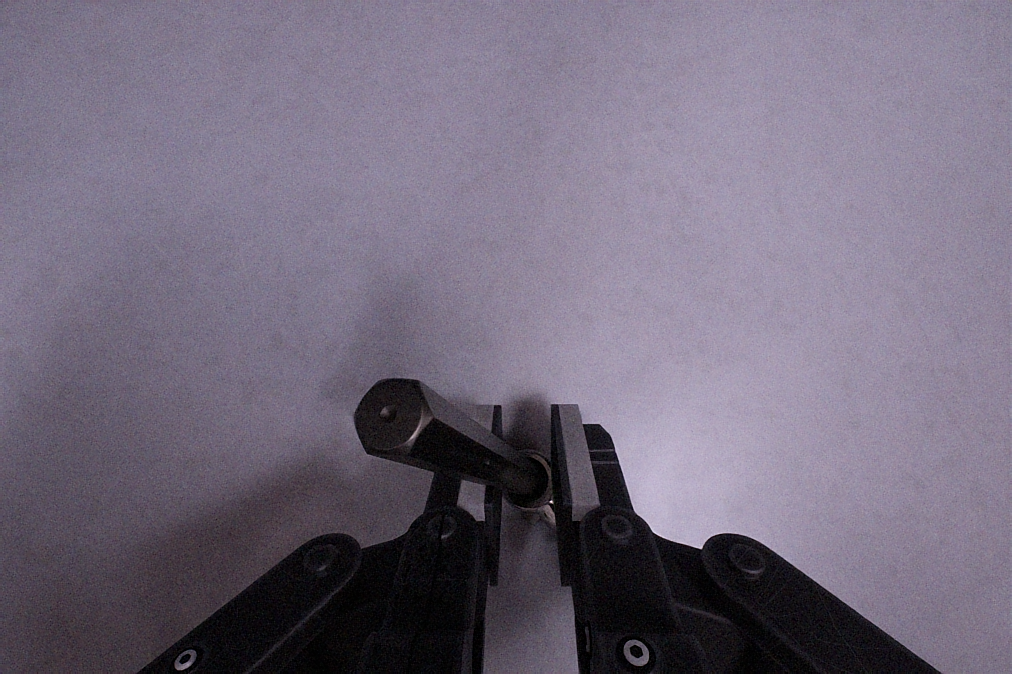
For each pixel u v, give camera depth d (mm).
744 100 152
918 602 126
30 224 143
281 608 63
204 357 137
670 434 133
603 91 152
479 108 151
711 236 144
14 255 142
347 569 68
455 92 152
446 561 69
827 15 157
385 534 128
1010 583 127
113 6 157
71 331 138
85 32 155
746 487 131
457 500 82
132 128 149
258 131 149
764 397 135
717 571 66
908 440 133
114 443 132
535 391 135
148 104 151
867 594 126
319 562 68
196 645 58
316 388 135
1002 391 136
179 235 143
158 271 141
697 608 66
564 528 83
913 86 153
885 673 53
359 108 151
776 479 131
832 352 137
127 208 144
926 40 156
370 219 144
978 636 124
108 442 132
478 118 150
